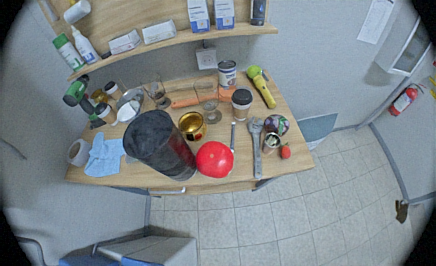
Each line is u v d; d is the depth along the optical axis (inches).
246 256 31.07
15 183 6.35
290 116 17.15
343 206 33.97
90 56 14.62
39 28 9.02
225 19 13.58
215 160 11.75
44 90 12.83
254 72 20.51
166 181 13.73
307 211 36.10
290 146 14.65
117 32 15.07
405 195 25.20
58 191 13.67
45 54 11.85
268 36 18.94
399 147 32.10
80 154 14.77
